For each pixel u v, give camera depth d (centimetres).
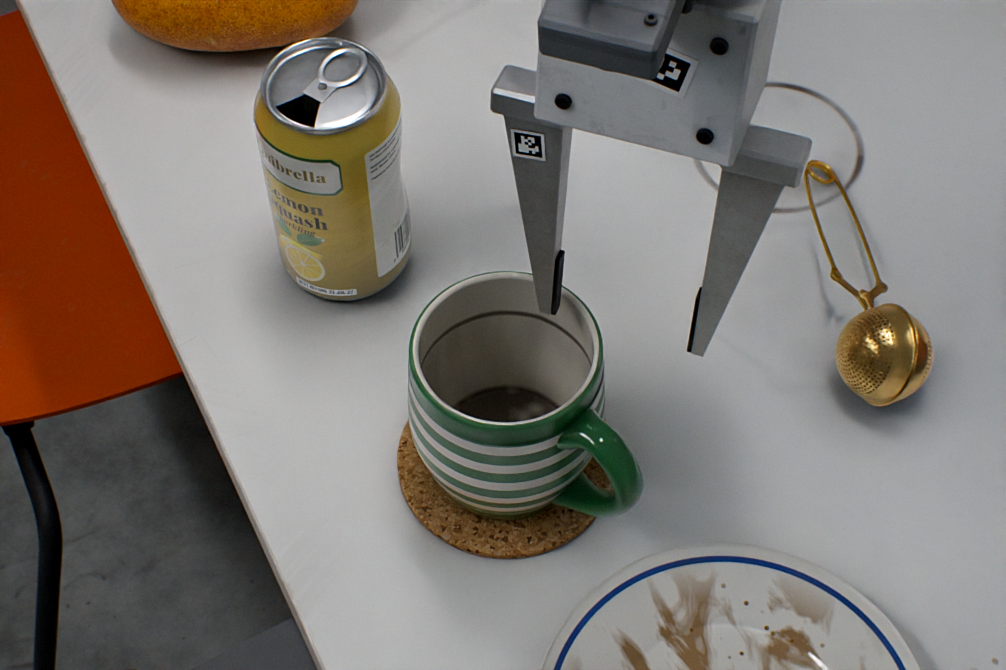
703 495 76.0
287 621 104.2
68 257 121.7
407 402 79.0
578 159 87.4
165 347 116.1
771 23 57.5
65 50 92.0
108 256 121.6
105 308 118.7
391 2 93.9
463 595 73.3
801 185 86.3
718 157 57.7
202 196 86.1
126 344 116.6
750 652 71.0
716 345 80.7
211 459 161.8
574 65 57.1
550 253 66.8
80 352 116.3
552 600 73.1
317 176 73.2
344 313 81.9
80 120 89.1
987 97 89.6
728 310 81.8
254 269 83.4
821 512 75.5
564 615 72.7
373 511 75.7
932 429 77.9
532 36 92.4
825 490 76.1
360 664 71.5
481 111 89.3
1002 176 86.5
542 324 73.8
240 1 87.5
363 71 73.6
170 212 85.5
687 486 76.3
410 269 83.4
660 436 77.8
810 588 71.7
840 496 76.0
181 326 81.5
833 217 85.1
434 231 84.7
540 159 63.3
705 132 56.9
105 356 116.0
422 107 89.5
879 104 89.4
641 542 74.7
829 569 73.9
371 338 81.0
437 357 74.1
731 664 70.7
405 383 79.6
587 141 88.0
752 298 82.2
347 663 71.5
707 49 54.8
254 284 82.9
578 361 74.0
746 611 71.8
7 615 152.7
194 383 79.7
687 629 71.6
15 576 154.9
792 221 84.9
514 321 74.3
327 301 82.3
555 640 70.1
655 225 84.9
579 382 74.9
